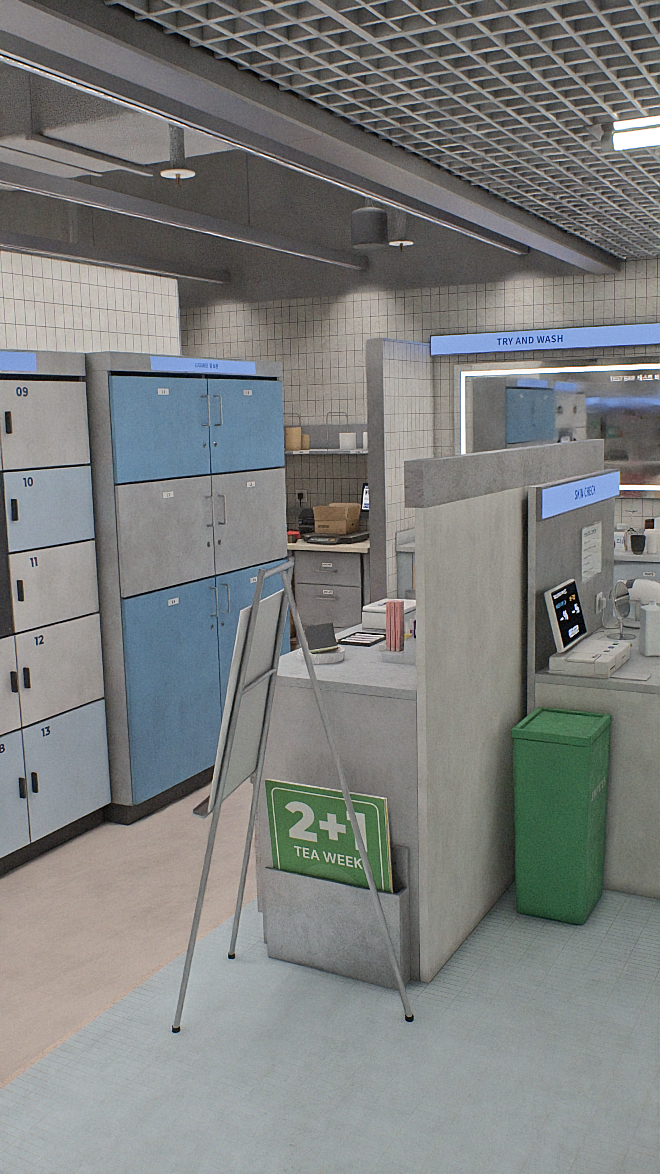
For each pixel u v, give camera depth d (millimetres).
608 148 3240
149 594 4406
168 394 4443
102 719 4367
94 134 5057
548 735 3410
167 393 4436
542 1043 2827
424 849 3083
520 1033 2877
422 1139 2460
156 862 4063
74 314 4804
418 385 6514
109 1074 2737
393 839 3127
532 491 3644
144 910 3664
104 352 4119
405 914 3112
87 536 4226
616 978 3143
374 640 3646
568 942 3367
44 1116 2572
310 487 7260
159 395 4392
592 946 3337
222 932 3493
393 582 6345
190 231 7401
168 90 2516
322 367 7076
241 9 2227
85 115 4889
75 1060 2801
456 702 3219
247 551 5052
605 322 6160
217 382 4756
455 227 5363
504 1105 2575
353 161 3277
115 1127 2527
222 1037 2894
